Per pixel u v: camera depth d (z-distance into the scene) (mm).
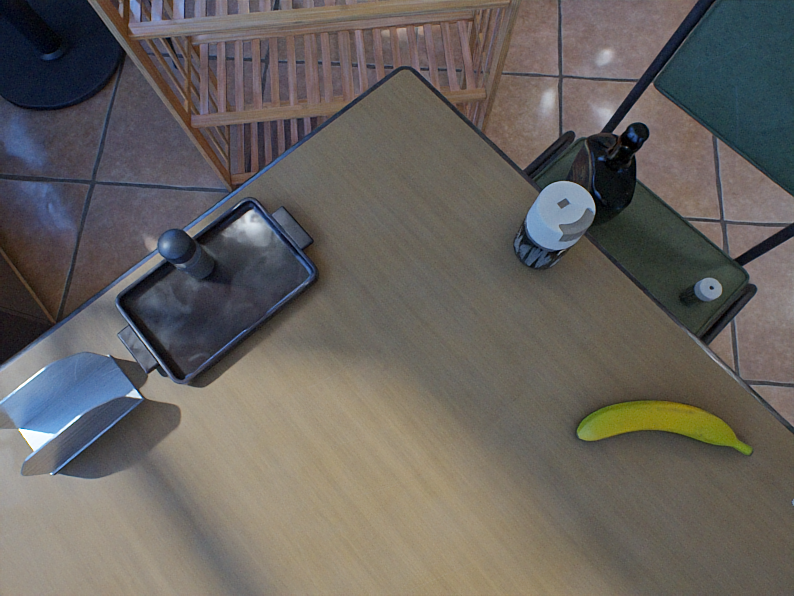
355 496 505
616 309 552
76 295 1310
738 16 641
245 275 559
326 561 490
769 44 635
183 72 1082
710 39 678
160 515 502
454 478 509
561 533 496
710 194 1371
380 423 523
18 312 1083
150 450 517
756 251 812
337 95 1455
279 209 565
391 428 522
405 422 523
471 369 536
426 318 551
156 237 1349
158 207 1371
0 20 1496
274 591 484
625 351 540
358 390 532
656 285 820
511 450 516
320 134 608
